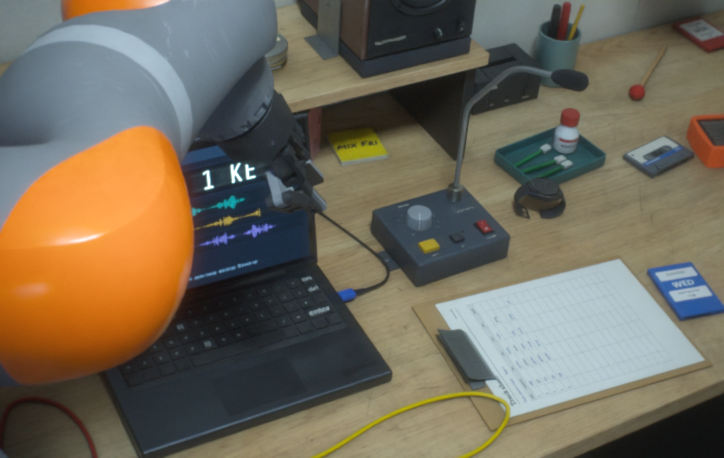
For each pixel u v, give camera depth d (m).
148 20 0.923
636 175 1.978
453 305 1.697
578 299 1.729
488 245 1.752
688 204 1.930
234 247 1.641
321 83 1.730
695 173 1.996
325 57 1.778
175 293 0.720
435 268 1.720
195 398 1.506
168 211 0.720
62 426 1.478
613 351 1.655
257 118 1.150
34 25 1.702
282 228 1.667
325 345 1.595
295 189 1.271
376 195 1.878
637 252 1.828
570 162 1.966
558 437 1.534
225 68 0.971
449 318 1.676
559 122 2.075
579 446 1.543
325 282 1.688
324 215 1.823
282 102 1.197
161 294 0.705
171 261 0.711
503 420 1.538
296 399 1.519
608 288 1.753
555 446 1.522
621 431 1.577
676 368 1.641
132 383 1.512
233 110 1.115
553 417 1.559
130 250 0.685
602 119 2.094
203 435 1.465
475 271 1.762
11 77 0.853
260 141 1.177
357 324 1.630
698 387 1.623
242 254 1.651
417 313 1.680
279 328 1.611
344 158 1.930
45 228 0.669
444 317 1.677
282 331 1.605
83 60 0.841
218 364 1.552
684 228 1.882
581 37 2.282
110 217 0.685
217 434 1.476
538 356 1.635
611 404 1.586
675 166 2.000
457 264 1.740
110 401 1.515
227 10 0.984
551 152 1.999
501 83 2.059
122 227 0.684
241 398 1.512
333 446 1.483
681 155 2.011
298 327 1.613
